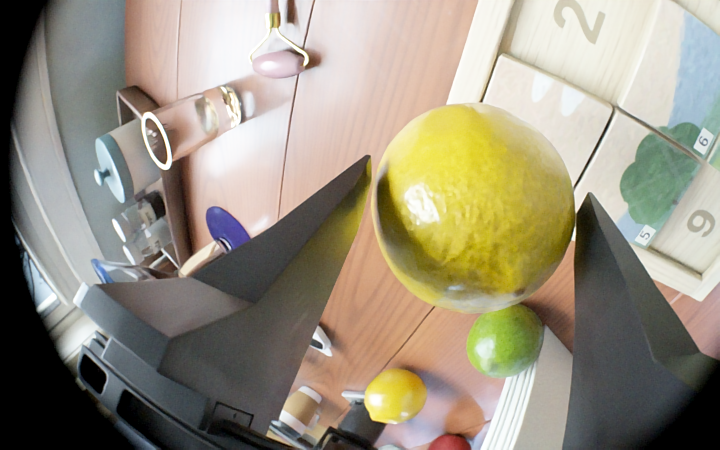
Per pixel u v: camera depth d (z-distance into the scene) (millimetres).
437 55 185
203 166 339
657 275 162
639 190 148
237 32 239
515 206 76
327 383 473
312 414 490
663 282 162
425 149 90
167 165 217
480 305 85
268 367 65
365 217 261
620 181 152
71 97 334
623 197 154
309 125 246
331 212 79
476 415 342
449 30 176
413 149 93
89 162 414
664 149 134
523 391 185
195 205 389
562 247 83
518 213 76
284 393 76
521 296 78
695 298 152
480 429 360
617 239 74
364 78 211
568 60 151
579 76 151
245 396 56
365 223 264
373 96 213
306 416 475
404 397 292
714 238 140
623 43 133
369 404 297
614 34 133
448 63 184
